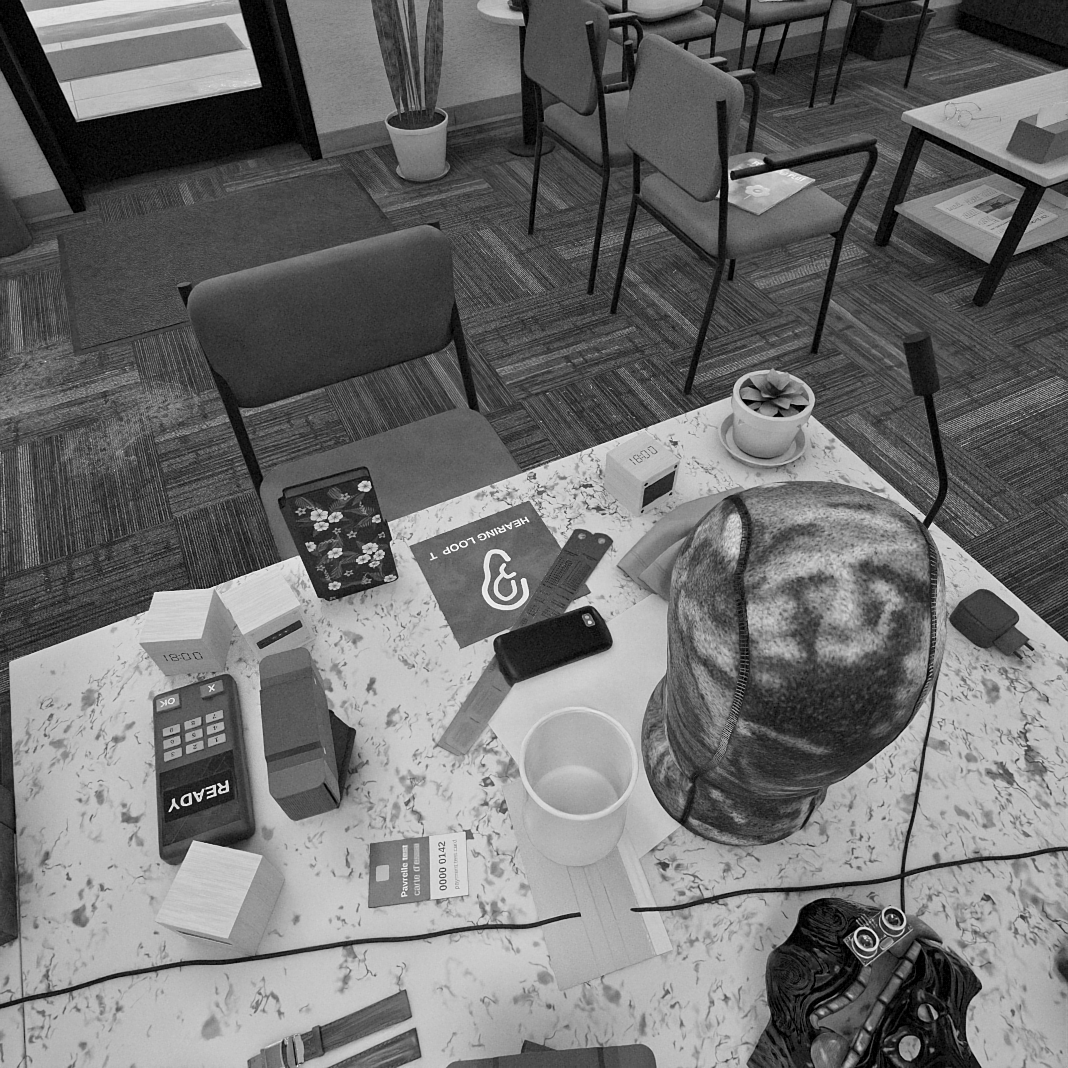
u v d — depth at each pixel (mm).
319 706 628
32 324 2504
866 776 693
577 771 684
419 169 3093
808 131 3411
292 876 645
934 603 446
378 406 2194
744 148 3303
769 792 553
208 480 2006
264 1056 553
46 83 2870
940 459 690
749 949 602
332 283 1193
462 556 871
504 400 2201
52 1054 563
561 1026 570
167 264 2729
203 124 3205
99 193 3128
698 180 1785
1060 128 2116
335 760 639
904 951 527
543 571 855
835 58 4028
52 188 2932
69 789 698
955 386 2209
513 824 669
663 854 651
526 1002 581
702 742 539
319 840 664
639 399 2194
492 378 2270
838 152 1768
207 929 560
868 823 665
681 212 2013
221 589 847
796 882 634
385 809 681
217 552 1842
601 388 2230
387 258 1208
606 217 2913
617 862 646
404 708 747
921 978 516
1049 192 2596
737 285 2583
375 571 826
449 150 3340
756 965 595
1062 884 629
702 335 2063
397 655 787
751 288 2569
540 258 2721
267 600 757
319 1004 582
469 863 649
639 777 696
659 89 1840
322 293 1198
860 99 3649
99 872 649
